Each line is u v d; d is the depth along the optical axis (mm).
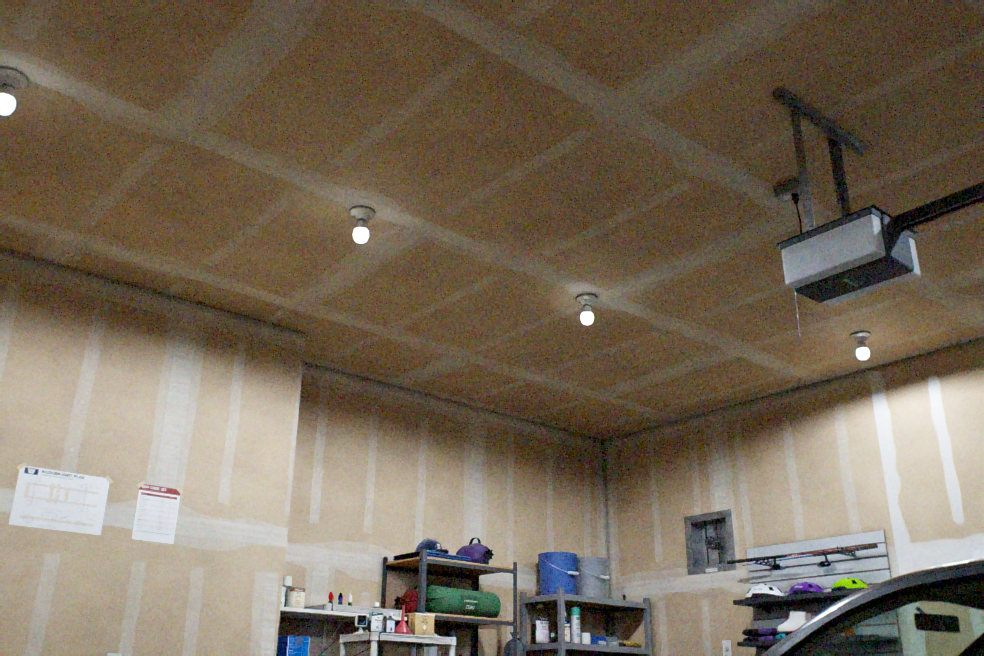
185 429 4985
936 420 5682
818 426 6289
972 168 3863
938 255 4596
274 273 4868
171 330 5097
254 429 5248
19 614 4224
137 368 4911
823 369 6129
